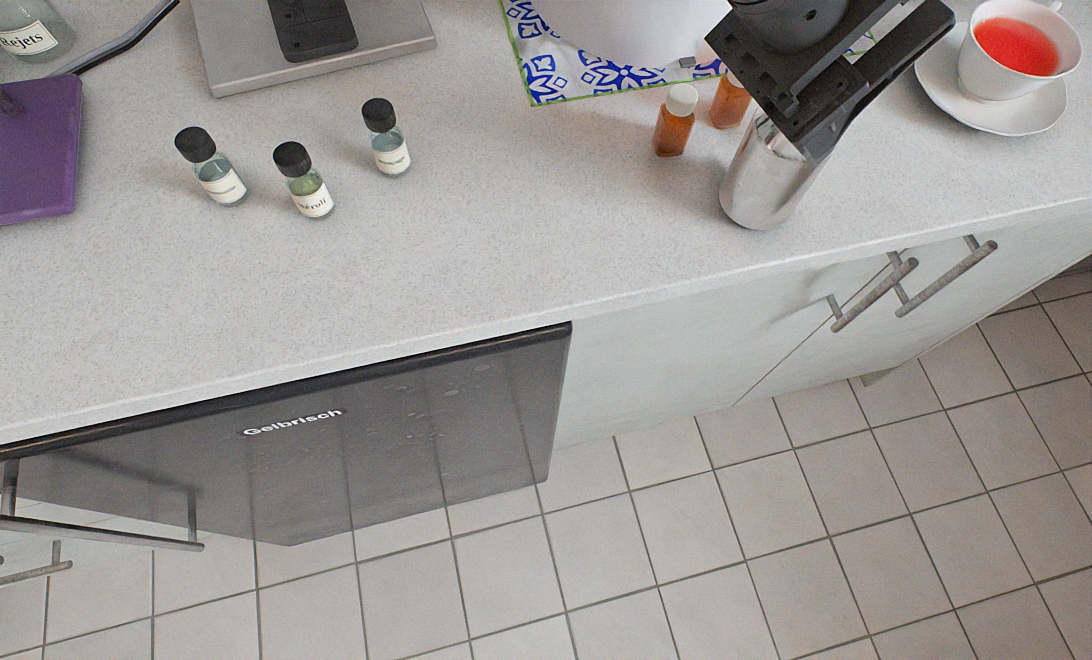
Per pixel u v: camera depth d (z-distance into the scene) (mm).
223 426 529
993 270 825
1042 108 576
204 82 560
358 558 1238
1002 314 1533
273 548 1239
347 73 571
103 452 513
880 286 645
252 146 533
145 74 560
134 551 1061
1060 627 1245
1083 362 1489
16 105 504
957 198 544
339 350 461
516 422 768
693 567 1259
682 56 578
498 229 510
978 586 1269
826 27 327
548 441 917
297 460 677
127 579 1205
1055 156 569
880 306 847
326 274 486
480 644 1186
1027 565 1291
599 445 1353
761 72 357
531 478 1183
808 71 339
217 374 449
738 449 1364
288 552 1237
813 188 542
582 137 553
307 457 677
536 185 529
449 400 621
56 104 517
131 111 543
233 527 906
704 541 1281
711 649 1200
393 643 1180
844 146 563
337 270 488
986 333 1509
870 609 1242
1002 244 735
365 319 472
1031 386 1459
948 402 1431
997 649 1223
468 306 480
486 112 560
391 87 567
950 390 1443
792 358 995
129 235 492
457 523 1274
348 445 675
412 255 496
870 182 547
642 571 1252
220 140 534
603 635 1202
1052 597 1268
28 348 451
